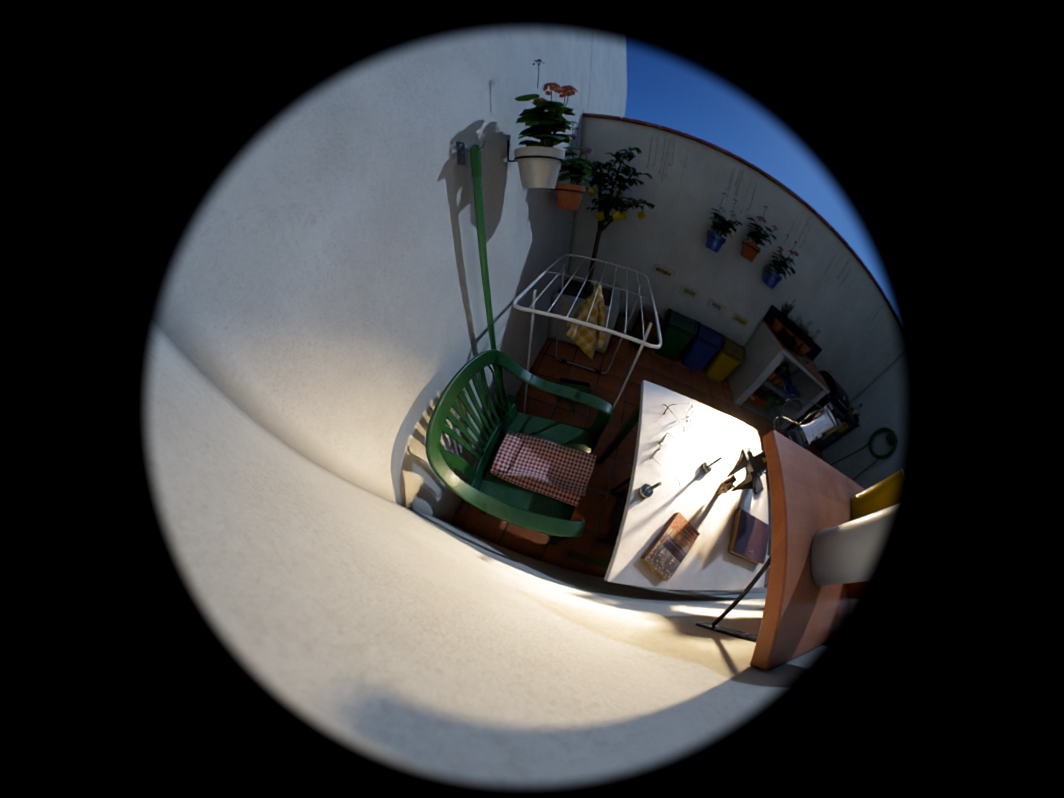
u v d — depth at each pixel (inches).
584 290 69.41
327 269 7.91
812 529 2.46
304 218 4.51
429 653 2.12
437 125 6.46
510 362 31.60
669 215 41.07
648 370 71.39
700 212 34.47
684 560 15.55
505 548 38.76
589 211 51.74
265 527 1.98
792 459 4.34
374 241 10.07
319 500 6.20
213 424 2.00
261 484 3.03
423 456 26.98
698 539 16.66
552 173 16.26
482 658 2.60
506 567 17.16
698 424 25.51
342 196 5.69
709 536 16.60
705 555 15.36
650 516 18.95
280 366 7.18
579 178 25.12
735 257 38.55
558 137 11.04
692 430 24.95
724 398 65.58
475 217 18.51
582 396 32.28
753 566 12.63
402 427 21.43
